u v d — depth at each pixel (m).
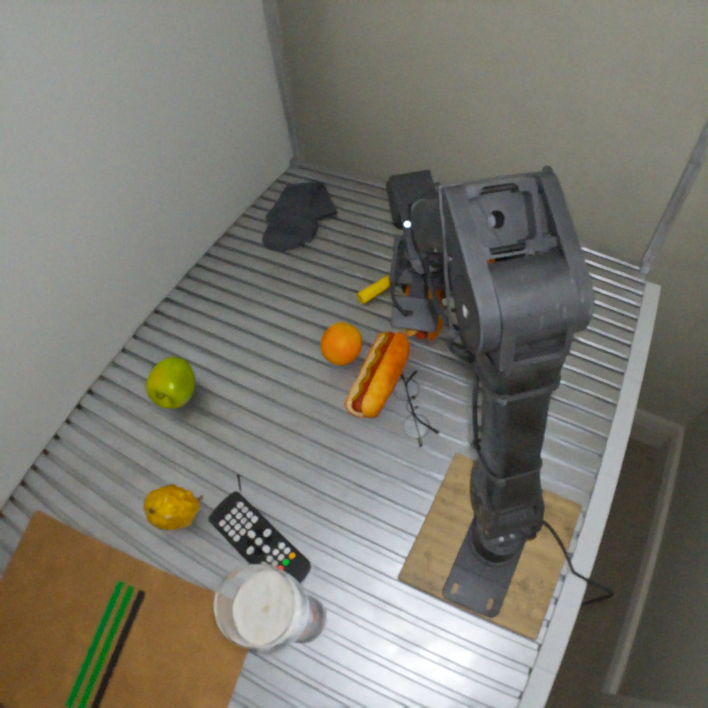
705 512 1.008
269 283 0.867
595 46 0.686
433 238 0.451
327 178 1.026
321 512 0.651
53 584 0.588
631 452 1.498
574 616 0.577
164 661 0.544
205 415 0.743
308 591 0.608
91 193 0.621
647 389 1.324
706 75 0.636
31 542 0.617
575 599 0.588
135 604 0.580
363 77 0.929
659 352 1.187
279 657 0.554
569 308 0.319
